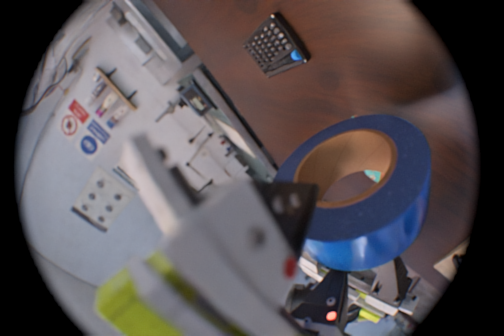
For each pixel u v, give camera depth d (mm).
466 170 93
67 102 803
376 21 97
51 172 878
